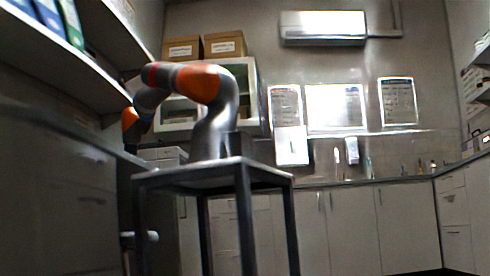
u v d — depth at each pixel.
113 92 1.726
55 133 0.889
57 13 1.333
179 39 2.920
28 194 0.811
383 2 3.626
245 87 3.278
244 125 2.952
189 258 2.126
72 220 0.929
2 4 1.164
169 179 1.189
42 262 0.809
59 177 0.887
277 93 3.336
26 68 1.452
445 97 3.677
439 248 2.907
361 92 3.497
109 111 1.957
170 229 1.972
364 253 2.783
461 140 3.665
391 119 3.536
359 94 3.491
